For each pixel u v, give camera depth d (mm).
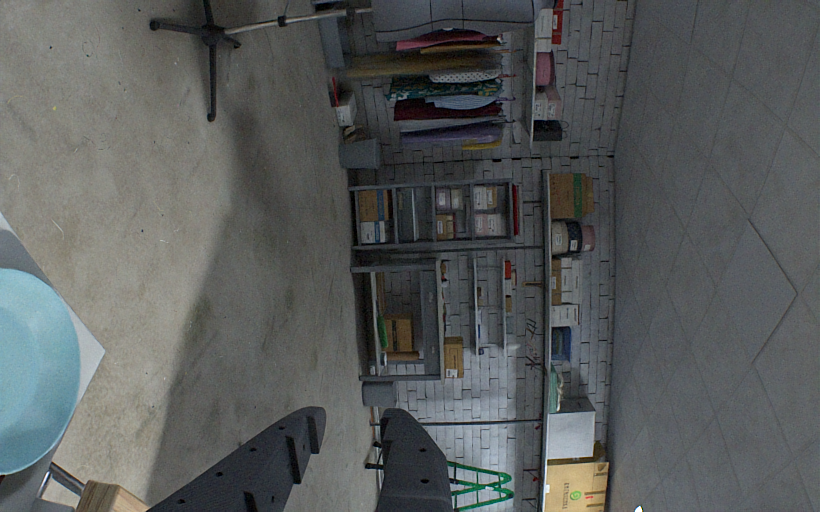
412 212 5045
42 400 251
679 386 3329
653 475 3752
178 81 1686
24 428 233
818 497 1676
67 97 1112
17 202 956
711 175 2763
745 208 2392
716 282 2774
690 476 3047
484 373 5232
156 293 1552
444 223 4566
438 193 4566
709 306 2874
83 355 302
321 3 3714
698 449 2958
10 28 885
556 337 4810
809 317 1851
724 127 2539
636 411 4264
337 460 3756
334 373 3844
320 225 3636
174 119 1671
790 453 1931
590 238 4575
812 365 1817
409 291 5178
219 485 81
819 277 1777
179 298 1699
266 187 2592
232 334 2122
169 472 1524
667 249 3543
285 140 2902
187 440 1668
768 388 2175
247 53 2317
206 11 1774
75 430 1106
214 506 75
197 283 1837
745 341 2417
